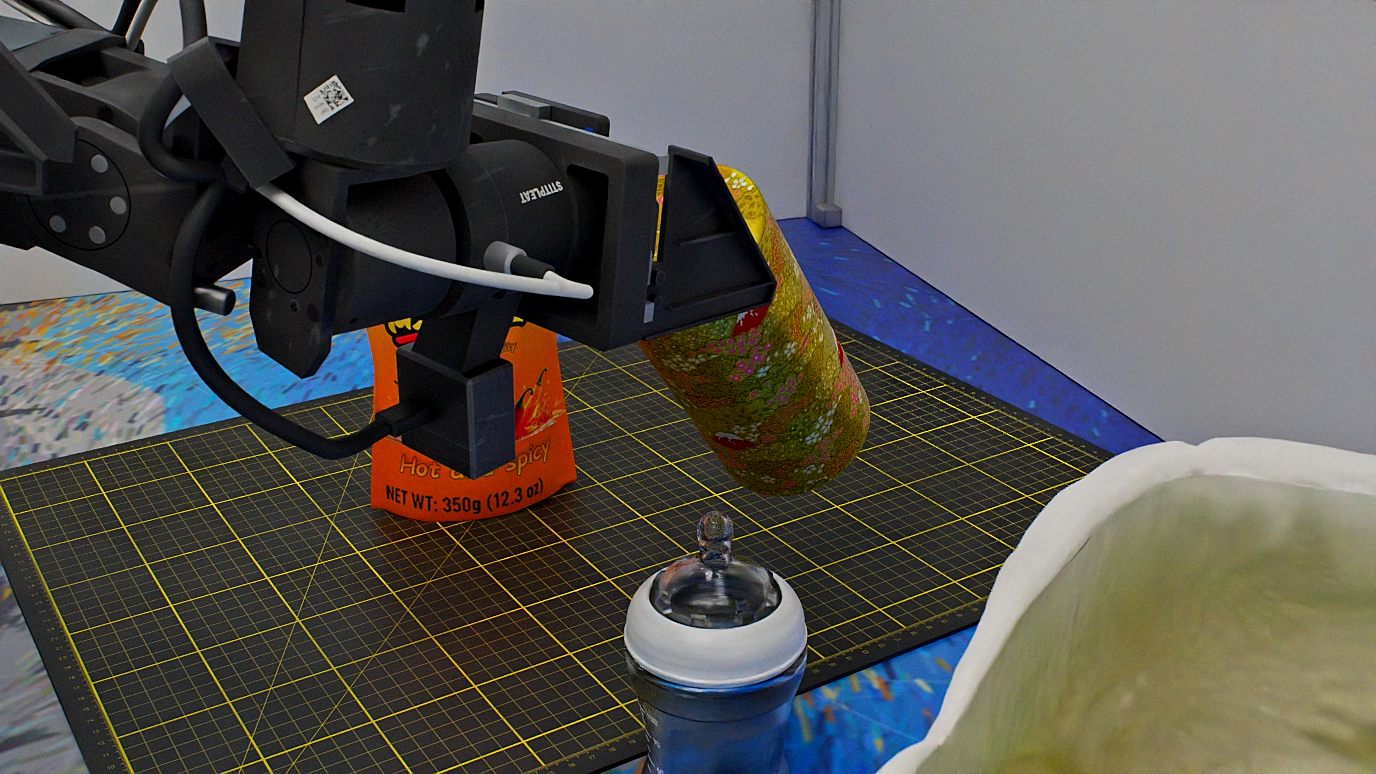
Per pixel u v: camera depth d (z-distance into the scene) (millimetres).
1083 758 493
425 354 552
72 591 778
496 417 552
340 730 665
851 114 1317
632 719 671
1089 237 989
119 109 472
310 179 467
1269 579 465
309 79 453
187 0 455
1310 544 447
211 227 495
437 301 509
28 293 1194
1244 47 821
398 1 451
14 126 407
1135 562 460
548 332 842
